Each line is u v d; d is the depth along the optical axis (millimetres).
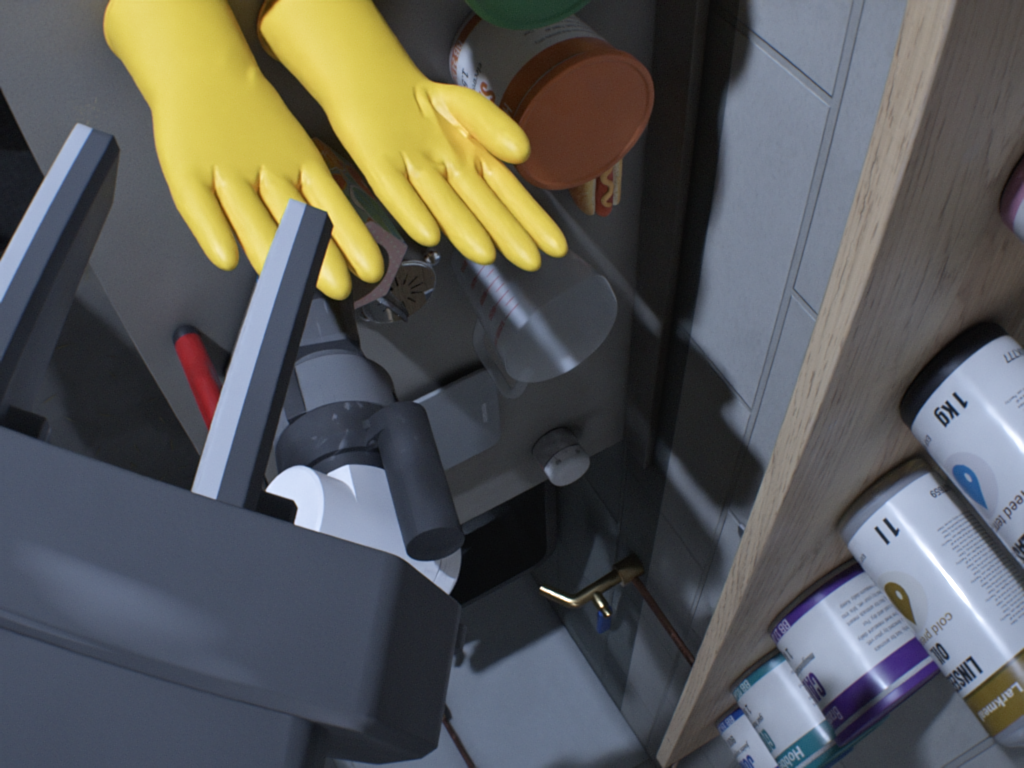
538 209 571
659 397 1309
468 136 598
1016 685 566
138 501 116
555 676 2603
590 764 2460
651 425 1361
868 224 378
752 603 725
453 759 2480
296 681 116
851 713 752
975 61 312
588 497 1868
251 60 568
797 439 515
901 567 630
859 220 383
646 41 882
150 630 110
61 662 106
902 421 583
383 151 557
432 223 526
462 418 1173
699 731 1102
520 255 539
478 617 2707
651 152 994
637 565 1740
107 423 2180
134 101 652
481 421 1200
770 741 922
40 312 134
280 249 157
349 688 118
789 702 907
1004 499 491
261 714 114
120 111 652
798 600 797
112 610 109
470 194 564
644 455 1431
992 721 581
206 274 816
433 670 134
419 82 610
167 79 528
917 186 359
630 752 2474
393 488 564
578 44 705
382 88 590
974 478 507
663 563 1631
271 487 562
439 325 1046
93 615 108
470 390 1137
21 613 104
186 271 801
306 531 124
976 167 375
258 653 115
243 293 857
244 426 138
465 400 1147
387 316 921
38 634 105
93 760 103
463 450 1230
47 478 112
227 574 117
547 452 1336
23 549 107
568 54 697
